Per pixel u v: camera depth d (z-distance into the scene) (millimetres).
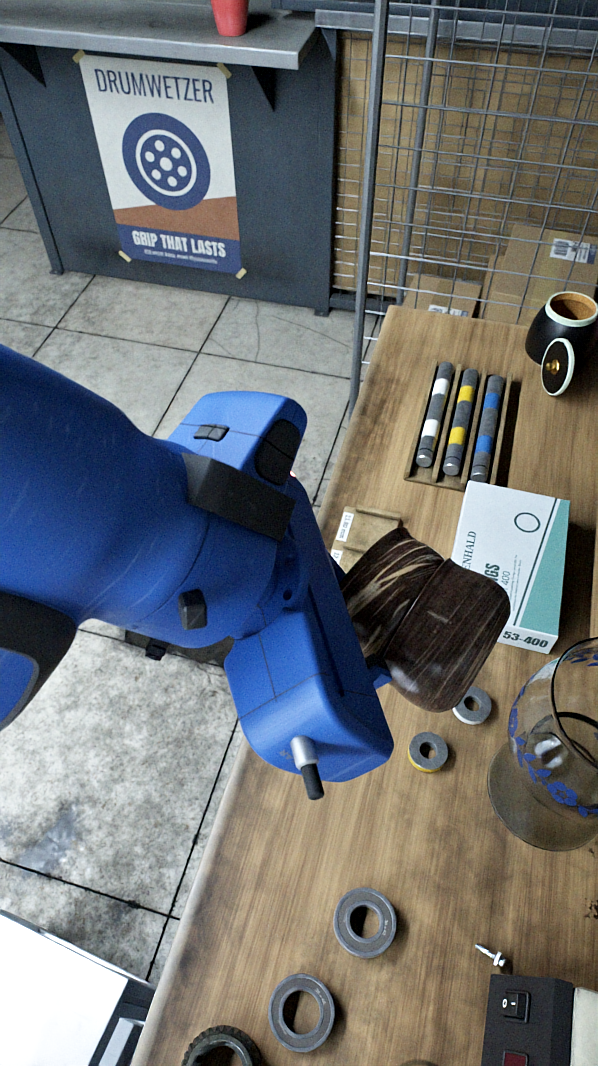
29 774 1707
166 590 290
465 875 723
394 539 459
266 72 2053
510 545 907
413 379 1163
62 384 255
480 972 672
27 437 233
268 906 710
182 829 1624
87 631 1937
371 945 674
